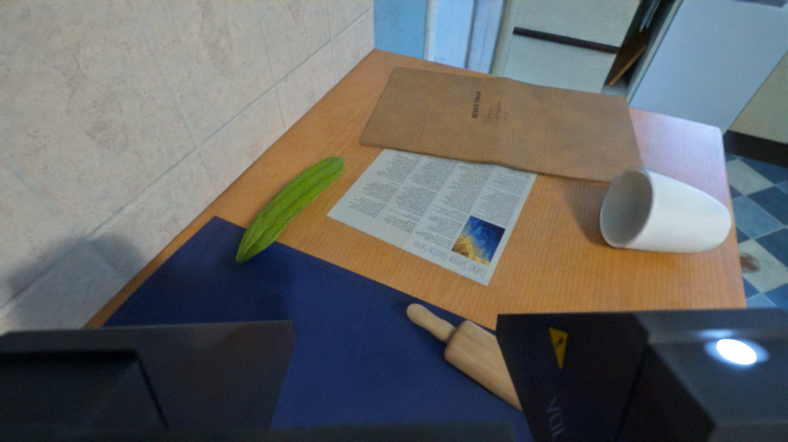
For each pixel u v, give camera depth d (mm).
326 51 627
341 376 360
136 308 404
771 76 1654
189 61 404
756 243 1610
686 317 62
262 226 436
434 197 511
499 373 325
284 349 140
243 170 537
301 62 577
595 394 77
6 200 296
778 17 1508
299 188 467
